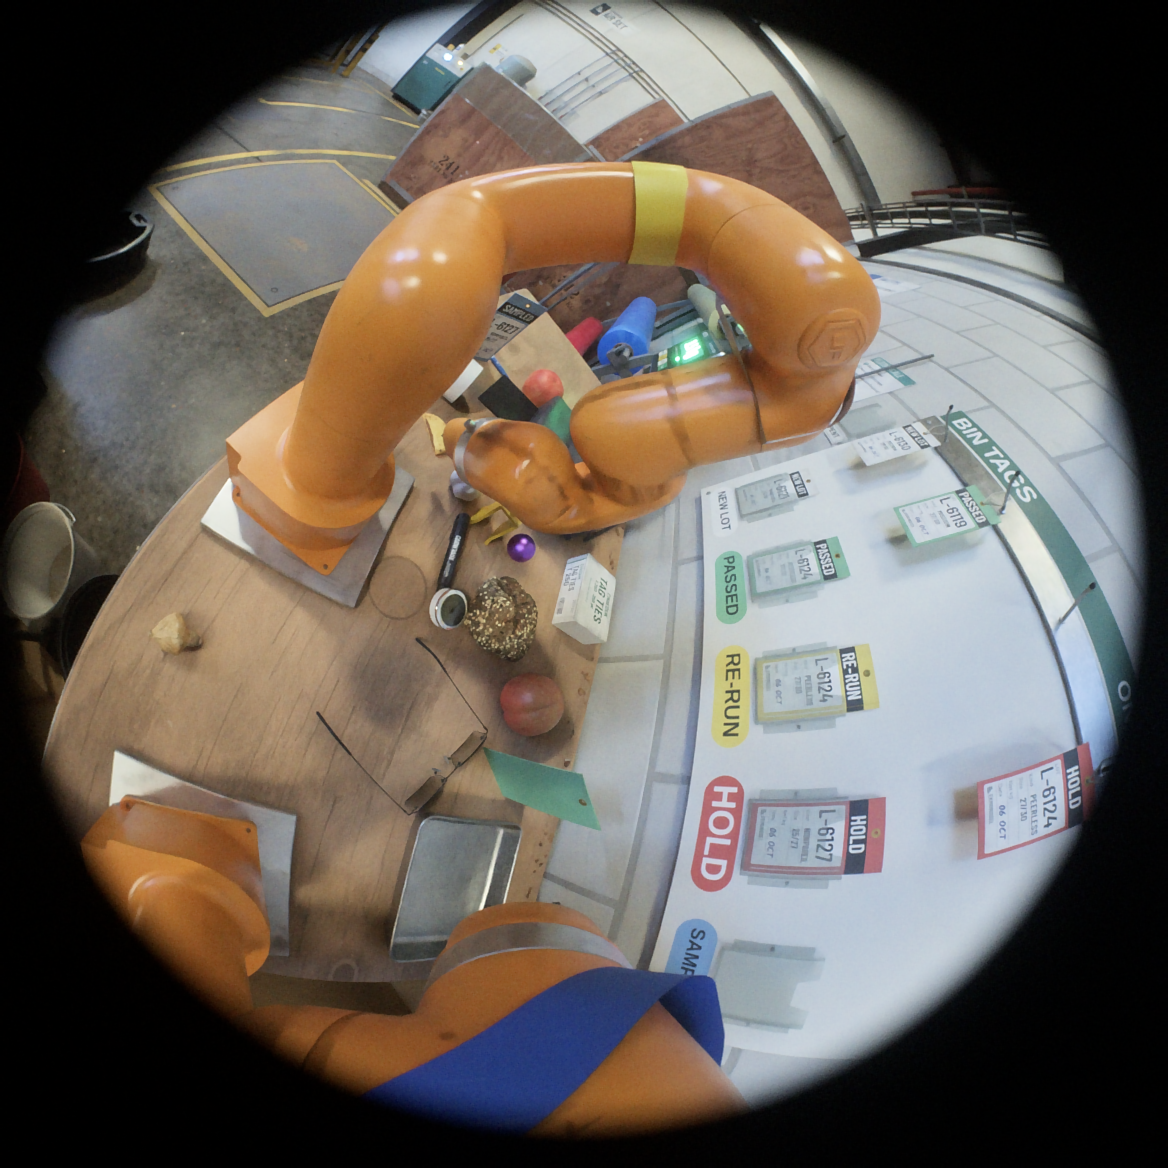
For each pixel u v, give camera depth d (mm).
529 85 1444
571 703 505
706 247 124
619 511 275
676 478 244
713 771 345
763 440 178
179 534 152
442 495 402
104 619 81
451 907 240
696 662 483
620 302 1925
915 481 351
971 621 209
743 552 531
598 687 572
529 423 250
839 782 238
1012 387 221
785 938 152
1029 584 150
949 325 397
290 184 638
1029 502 172
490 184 105
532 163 1116
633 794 402
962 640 210
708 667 447
